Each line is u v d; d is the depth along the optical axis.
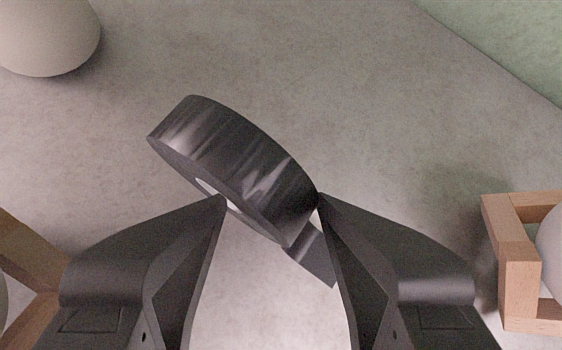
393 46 0.235
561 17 0.203
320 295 0.179
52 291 0.137
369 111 0.216
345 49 0.227
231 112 0.111
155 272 0.074
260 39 0.218
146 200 0.177
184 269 0.111
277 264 0.179
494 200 0.194
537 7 0.207
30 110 0.180
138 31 0.205
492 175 0.218
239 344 0.166
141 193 0.178
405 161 0.210
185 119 0.114
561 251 0.138
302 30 0.225
